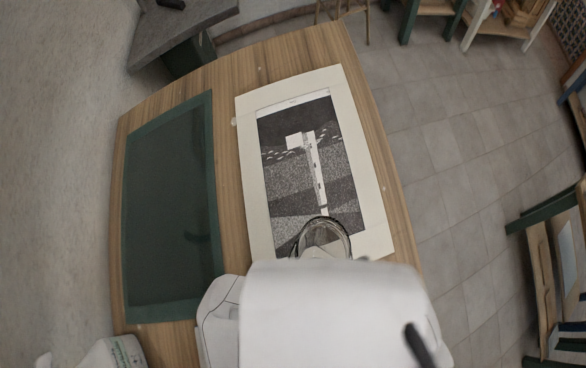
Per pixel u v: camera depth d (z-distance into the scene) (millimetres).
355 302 59
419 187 1288
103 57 447
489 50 1535
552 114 1295
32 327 146
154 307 374
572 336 712
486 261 1111
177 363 346
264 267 70
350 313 59
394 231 375
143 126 489
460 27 1619
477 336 1001
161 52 564
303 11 1706
